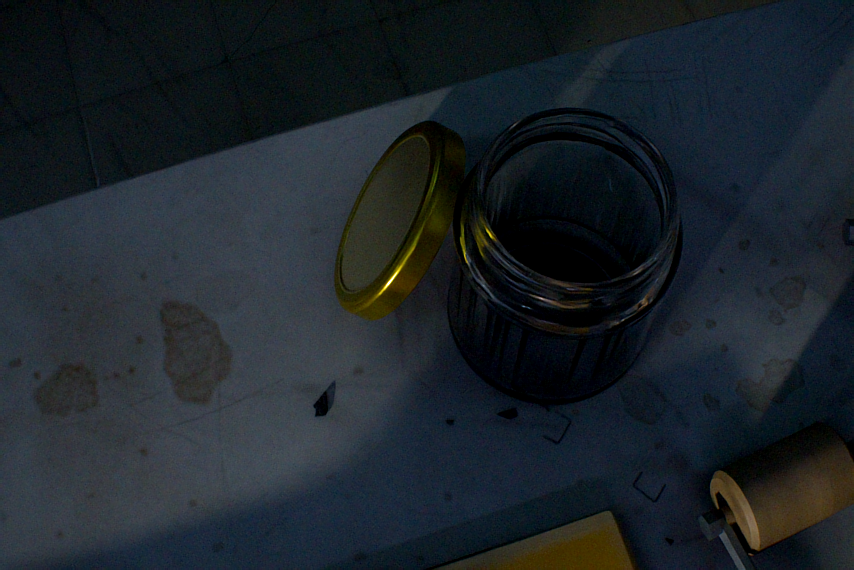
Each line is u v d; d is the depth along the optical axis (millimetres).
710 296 442
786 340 435
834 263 448
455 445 418
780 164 465
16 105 1461
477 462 416
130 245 448
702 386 427
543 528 406
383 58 1490
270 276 443
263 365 429
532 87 478
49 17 1517
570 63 483
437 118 471
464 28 1510
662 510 409
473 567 386
